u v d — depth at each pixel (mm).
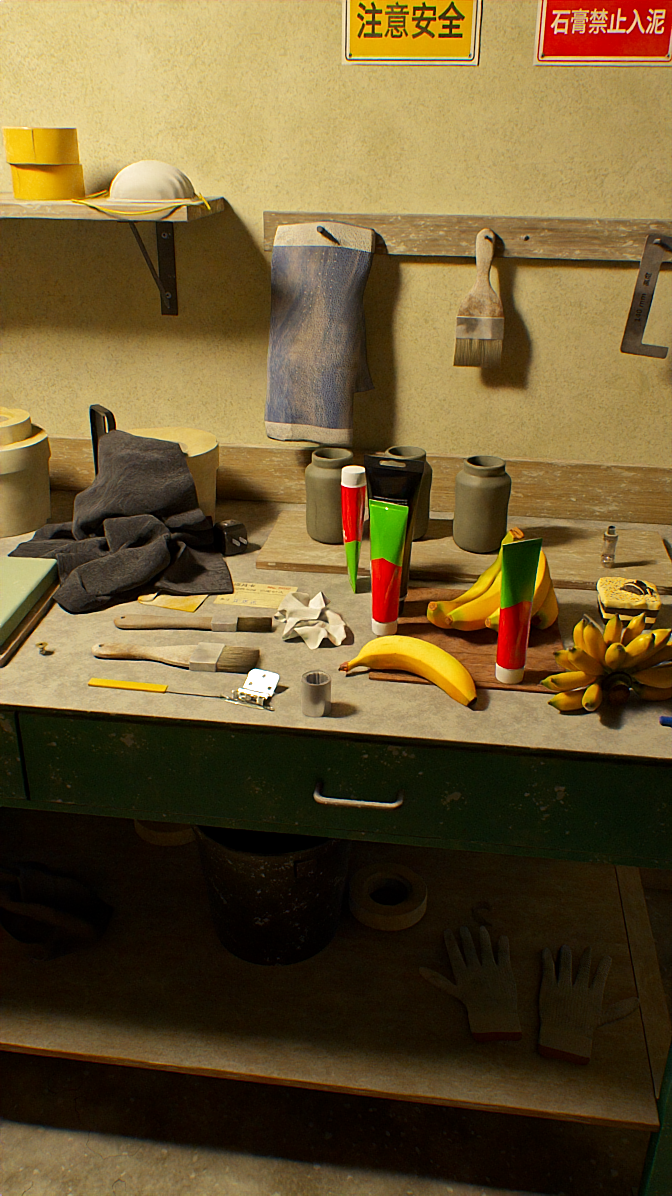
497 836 1168
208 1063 1413
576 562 1495
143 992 1528
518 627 1155
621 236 1513
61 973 1560
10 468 1548
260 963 1574
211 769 1182
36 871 1693
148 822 1837
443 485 1707
